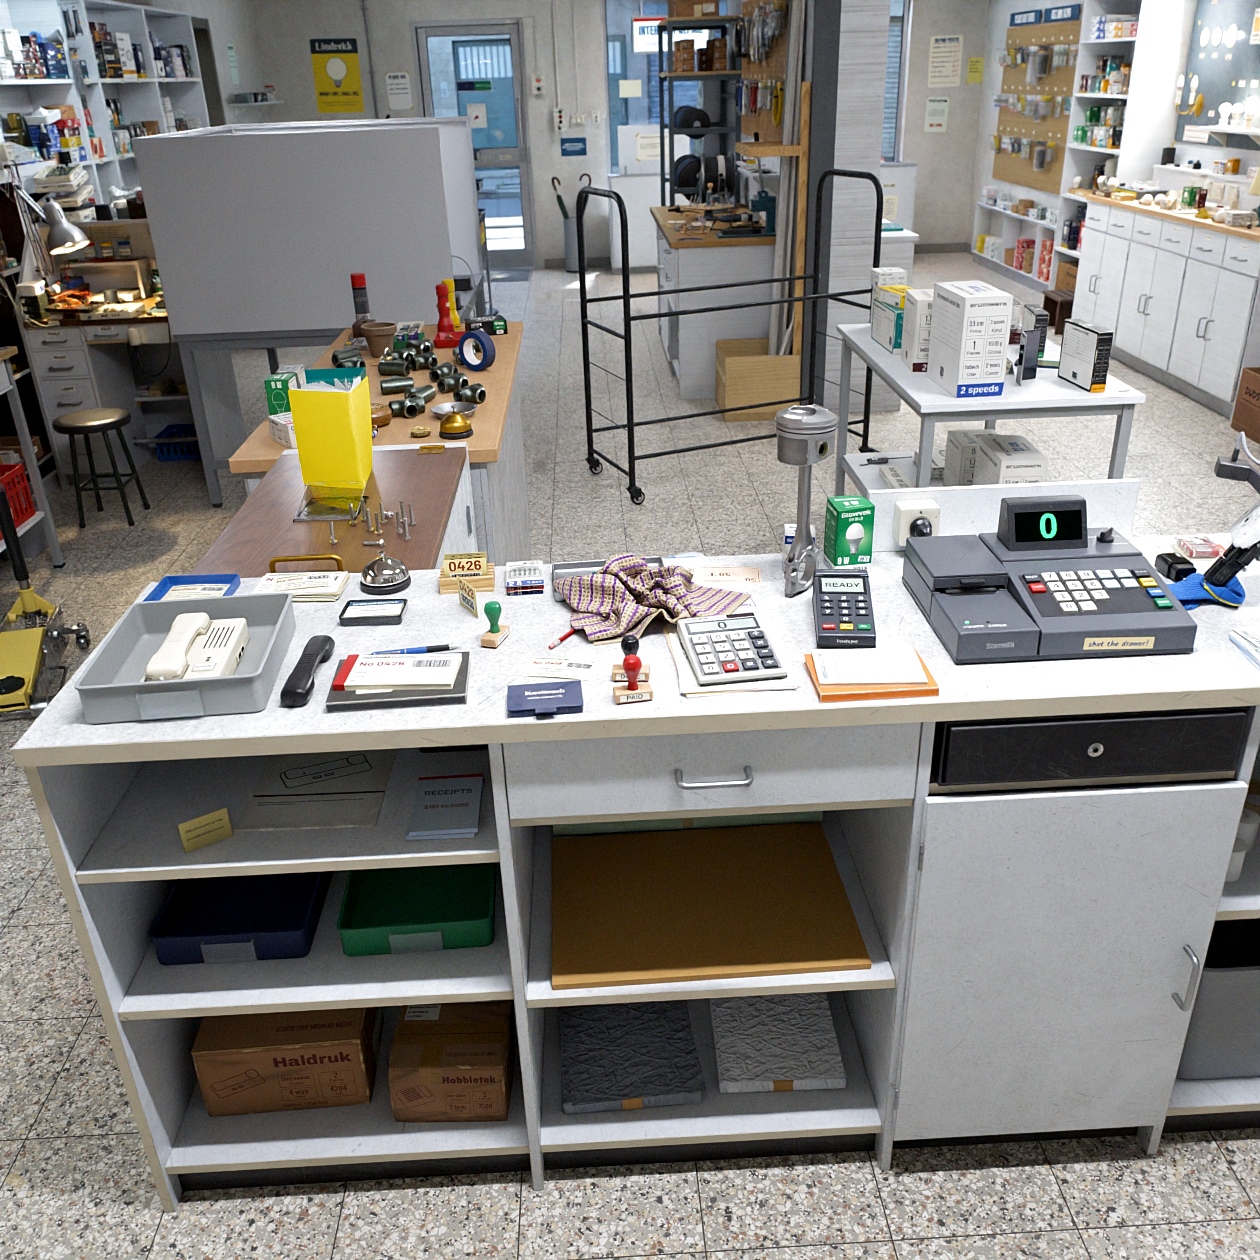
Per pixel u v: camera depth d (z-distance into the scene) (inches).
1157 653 64.10
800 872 78.64
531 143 419.75
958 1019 70.07
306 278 184.66
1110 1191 74.88
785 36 231.50
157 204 179.07
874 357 158.98
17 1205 76.59
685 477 208.89
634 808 62.98
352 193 179.19
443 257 183.84
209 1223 74.91
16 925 102.38
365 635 69.89
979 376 137.40
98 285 223.36
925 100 419.00
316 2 396.93
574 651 67.04
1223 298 227.10
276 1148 75.37
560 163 423.18
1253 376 216.64
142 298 218.78
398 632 70.12
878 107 217.75
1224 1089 77.18
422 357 139.55
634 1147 77.11
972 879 65.29
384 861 64.31
